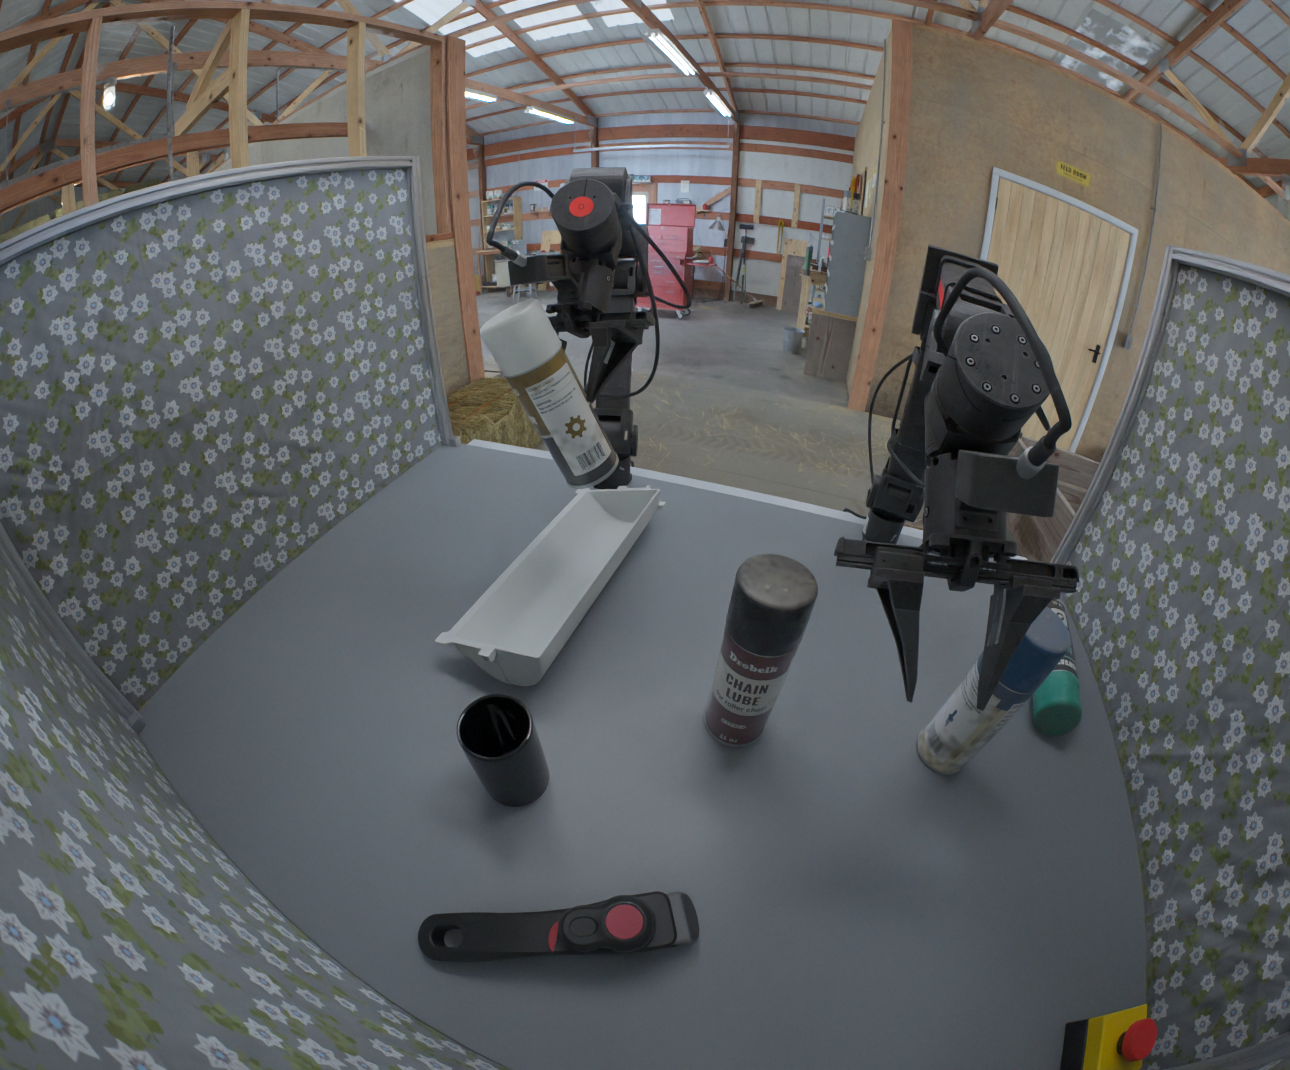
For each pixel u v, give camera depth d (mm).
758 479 2447
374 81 1637
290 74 3438
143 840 148
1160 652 329
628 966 269
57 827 70
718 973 262
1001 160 1873
